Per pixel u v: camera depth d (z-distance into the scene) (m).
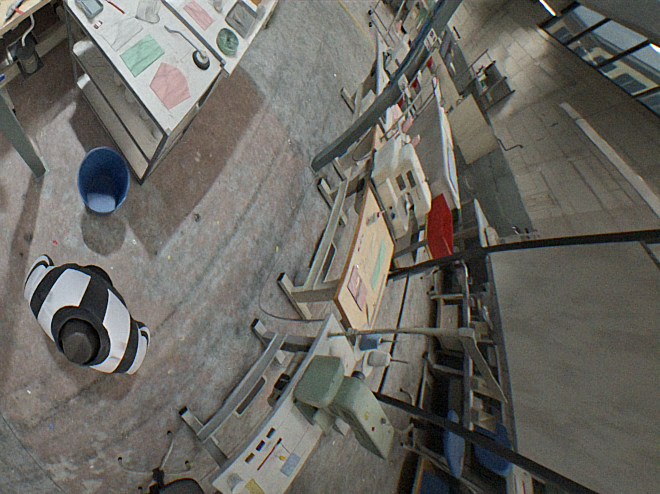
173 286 1.167
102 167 1.488
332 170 1.251
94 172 1.512
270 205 1.286
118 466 0.522
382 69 0.835
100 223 1.420
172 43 1.091
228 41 1.089
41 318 0.594
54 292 0.638
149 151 1.169
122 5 1.241
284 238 1.140
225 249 1.218
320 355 0.248
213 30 1.142
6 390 0.871
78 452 0.617
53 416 0.784
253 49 1.972
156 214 1.409
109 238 1.367
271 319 0.879
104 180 1.558
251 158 1.488
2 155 1.701
